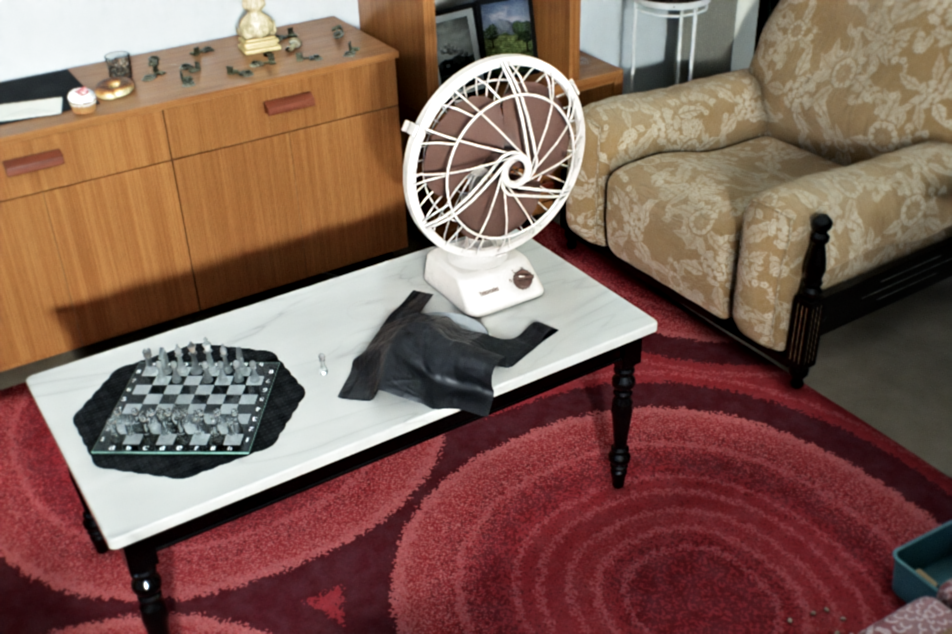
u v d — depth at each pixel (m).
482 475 2.531
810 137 3.264
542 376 2.117
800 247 2.602
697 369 2.866
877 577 2.222
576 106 2.183
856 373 2.838
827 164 3.168
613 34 4.004
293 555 2.328
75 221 2.788
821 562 2.262
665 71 4.218
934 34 2.911
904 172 2.748
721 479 2.493
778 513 2.391
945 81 2.884
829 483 2.470
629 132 3.092
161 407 2.019
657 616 2.152
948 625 1.576
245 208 3.027
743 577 2.234
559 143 2.203
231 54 3.069
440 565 2.289
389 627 2.150
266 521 2.421
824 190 2.614
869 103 3.020
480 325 2.198
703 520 2.380
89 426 1.990
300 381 2.096
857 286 2.750
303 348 2.193
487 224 2.203
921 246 2.909
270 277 3.168
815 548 2.297
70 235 2.798
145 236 2.907
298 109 2.978
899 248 2.855
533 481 2.507
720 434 2.632
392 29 3.248
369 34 3.395
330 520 2.417
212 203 2.968
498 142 2.109
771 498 2.433
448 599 2.208
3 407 2.819
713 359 2.903
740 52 3.825
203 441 1.927
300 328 2.258
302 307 2.329
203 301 3.087
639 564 2.274
